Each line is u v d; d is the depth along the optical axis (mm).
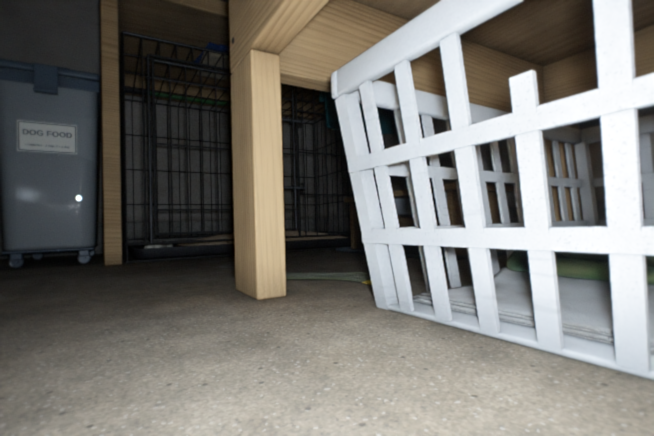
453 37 262
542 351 238
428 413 165
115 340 289
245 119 455
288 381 203
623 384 188
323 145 1859
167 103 1513
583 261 368
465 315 315
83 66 1421
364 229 378
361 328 302
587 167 655
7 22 1309
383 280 366
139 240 1481
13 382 213
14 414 175
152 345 273
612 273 200
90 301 452
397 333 286
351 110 379
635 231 189
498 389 187
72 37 1406
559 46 753
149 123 982
